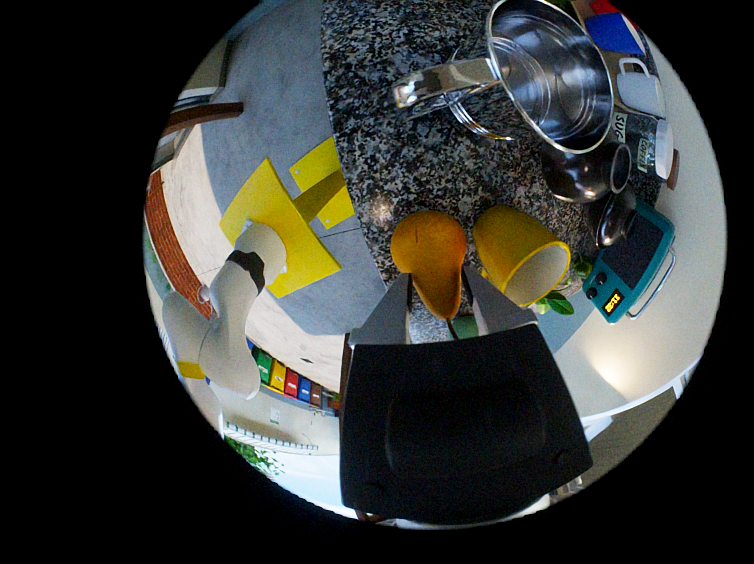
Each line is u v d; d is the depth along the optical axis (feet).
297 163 2.566
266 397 4.752
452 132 0.493
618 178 0.355
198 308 2.399
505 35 0.229
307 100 2.028
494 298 0.338
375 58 0.325
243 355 0.430
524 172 0.599
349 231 3.569
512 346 0.197
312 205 1.838
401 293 0.371
